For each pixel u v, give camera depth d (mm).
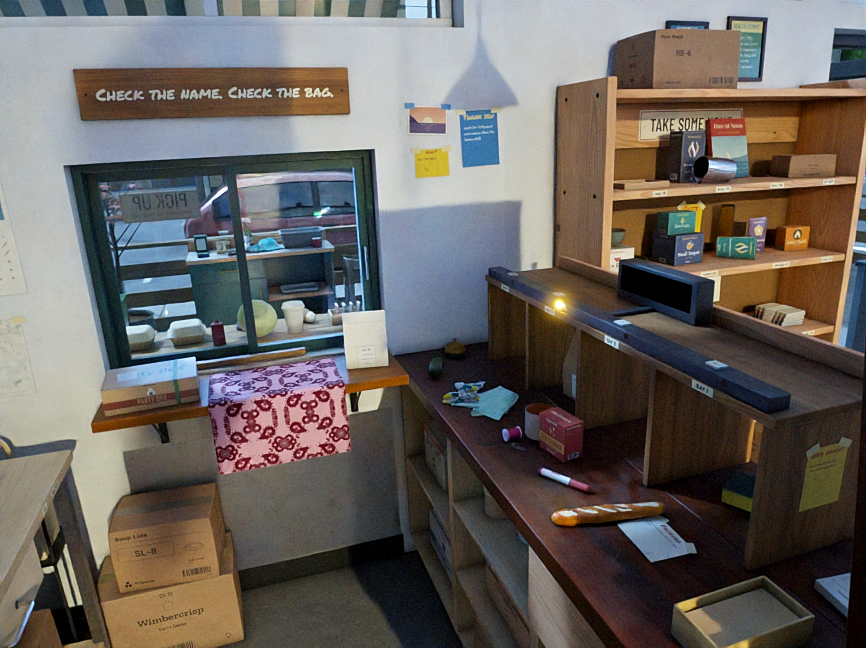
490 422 1765
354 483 2459
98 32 1789
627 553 1186
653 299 1656
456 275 2355
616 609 1045
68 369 2014
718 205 2633
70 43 1775
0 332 1919
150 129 1901
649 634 988
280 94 1976
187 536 2011
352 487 2461
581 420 1532
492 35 2151
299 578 2492
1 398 1973
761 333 1383
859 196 2438
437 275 2331
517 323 2255
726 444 1447
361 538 2539
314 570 2505
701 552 1177
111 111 1841
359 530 2525
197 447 2220
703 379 1178
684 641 954
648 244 2575
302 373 2124
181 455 2209
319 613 2298
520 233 2391
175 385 1891
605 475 1463
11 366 1955
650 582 1105
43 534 1871
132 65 1839
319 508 2441
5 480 1587
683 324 1536
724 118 2482
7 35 1721
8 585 1225
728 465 1468
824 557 1143
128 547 1973
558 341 1961
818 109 2536
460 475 1883
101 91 1819
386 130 2127
